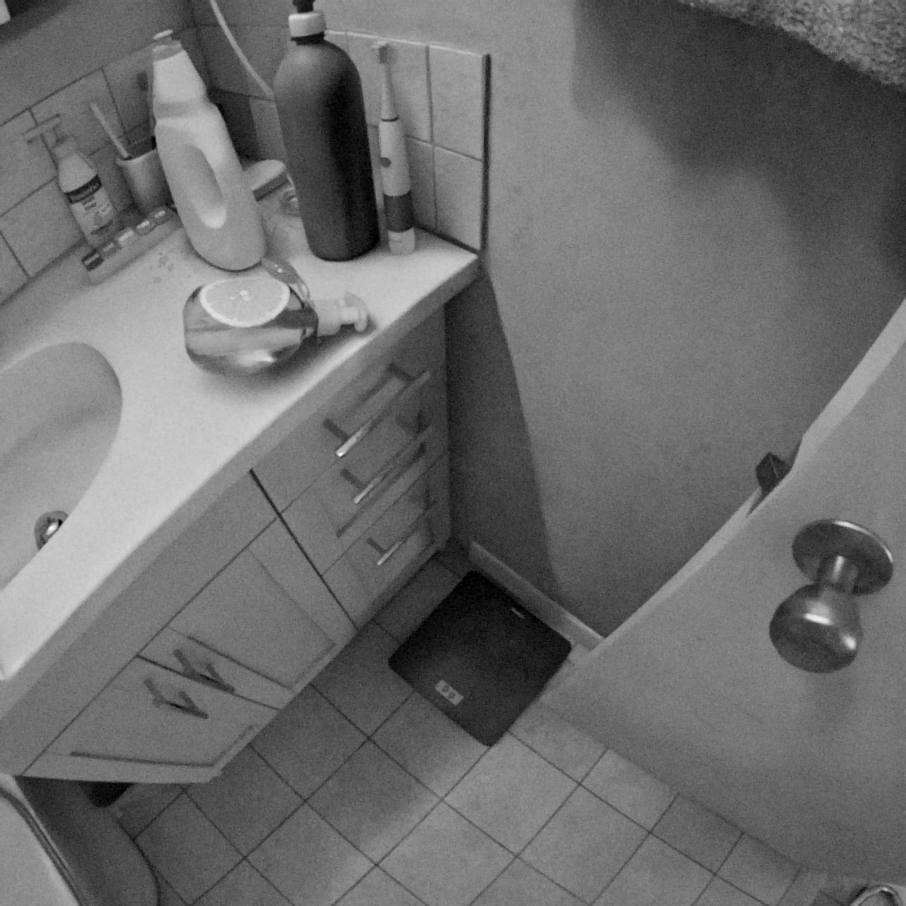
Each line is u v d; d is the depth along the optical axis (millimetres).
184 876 853
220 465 420
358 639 1159
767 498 264
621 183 376
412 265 534
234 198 460
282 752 1023
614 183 380
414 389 583
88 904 534
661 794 940
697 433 506
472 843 915
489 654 1111
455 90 401
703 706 518
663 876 839
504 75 367
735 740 527
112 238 568
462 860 895
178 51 361
